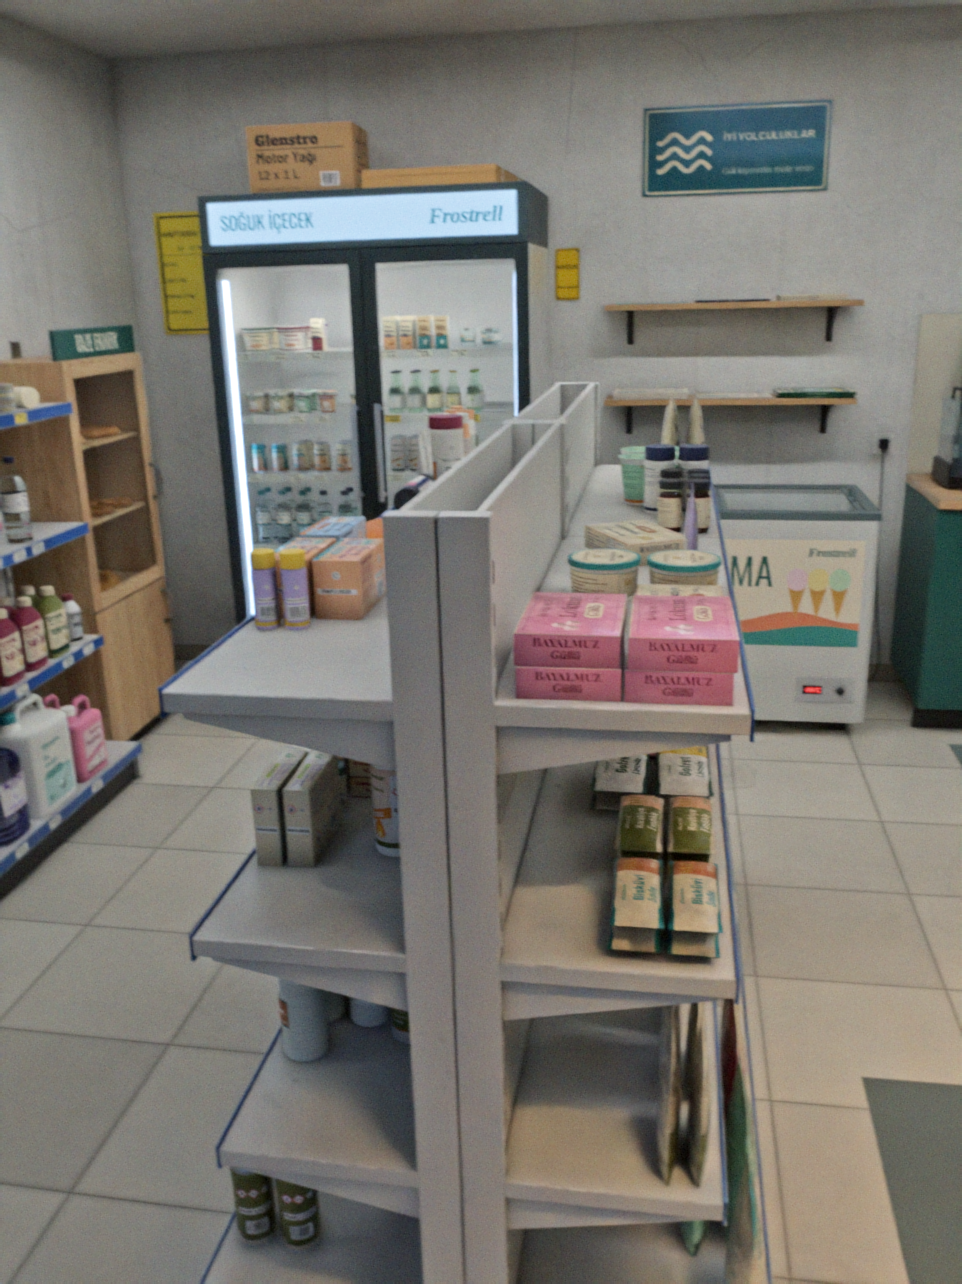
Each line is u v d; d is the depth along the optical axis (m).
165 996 2.712
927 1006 2.594
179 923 3.031
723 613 1.319
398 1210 1.548
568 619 1.312
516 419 2.123
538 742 1.293
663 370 4.487
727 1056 1.929
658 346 4.462
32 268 3.982
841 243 4.231
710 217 4.282
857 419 4.418
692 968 1.356
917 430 4.374
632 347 4.480
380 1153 1.541
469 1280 1.548
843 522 3.910
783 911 3.011
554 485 1.967
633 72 4.171
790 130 4.135
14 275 3.874
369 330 3.980
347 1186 1.550
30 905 3.140
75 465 3.686
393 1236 1.826
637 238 4.350
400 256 3.883
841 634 4.033
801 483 4.531
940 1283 1.864
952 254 4.177
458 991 1.402
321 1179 1.554
